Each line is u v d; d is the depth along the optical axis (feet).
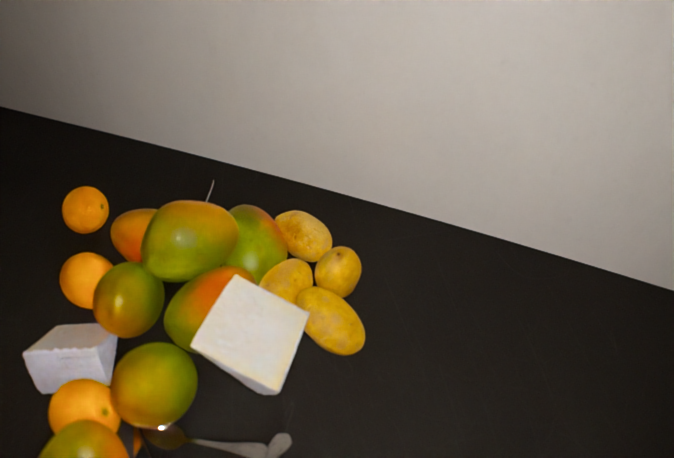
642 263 2.077
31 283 1.826
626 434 1.458
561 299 2.019
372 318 1.879
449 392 1.620
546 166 1.981
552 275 2.144
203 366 1.628
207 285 1.558
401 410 1.553
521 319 1.915
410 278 2.072
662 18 1.382
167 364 1.281
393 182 2.361
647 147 1.714
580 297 2.035
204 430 1.425
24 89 2.990
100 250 2.044
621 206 1.941
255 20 2.030
